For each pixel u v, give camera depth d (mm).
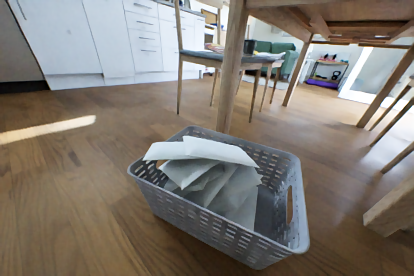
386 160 909
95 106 1179
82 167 624
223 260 395
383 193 666
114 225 443
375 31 1020
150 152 396
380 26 903
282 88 2616
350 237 481
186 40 2166
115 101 1315
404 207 431
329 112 1670
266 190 606
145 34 1735
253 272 379
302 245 280
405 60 1064
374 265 419
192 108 1353
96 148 739
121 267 363
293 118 1387
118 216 466
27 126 845
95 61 1496
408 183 424
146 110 1210
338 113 1670
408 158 956
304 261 411
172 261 383
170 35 1960
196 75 2666
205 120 1155
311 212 546
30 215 444
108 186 557
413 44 1020
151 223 458
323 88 3150
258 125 1172
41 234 405
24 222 426
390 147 1067
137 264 371
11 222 423
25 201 478
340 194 635
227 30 571
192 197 452
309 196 610
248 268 386
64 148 715
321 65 3543
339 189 660
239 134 1012
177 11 843
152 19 1726
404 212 435
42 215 447
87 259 370
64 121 933
